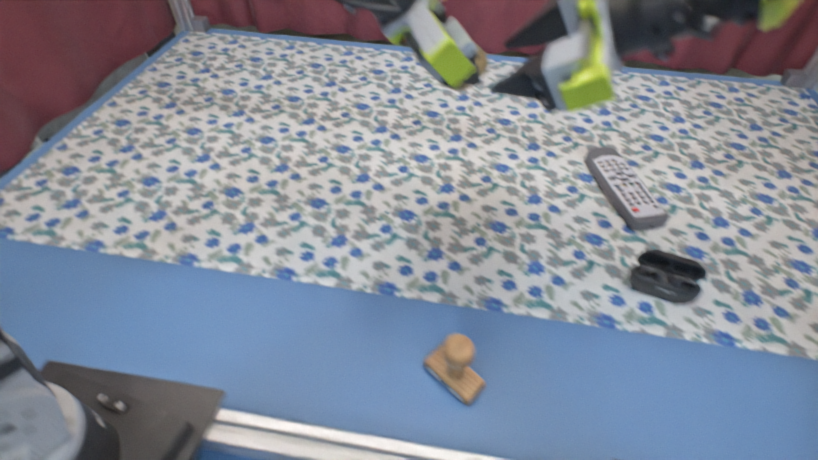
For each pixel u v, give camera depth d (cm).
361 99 84.6
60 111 78.9
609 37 33.7
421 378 47.7
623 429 44.5
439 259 58.6
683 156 74.4
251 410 45.1
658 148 75.8
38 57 73.3
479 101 84.9
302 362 48.7
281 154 72.9
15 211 63.2
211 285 55.3
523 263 58.4
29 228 61.1
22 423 27.9
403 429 44.1
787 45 88.5
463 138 76.8
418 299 54.4
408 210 64.7
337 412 45.1
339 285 55.6
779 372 48.9
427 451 39.9
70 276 55.9
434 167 71.4
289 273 56.7
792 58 90.9
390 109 82.5
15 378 26.6
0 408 26.3
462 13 94.8
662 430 44.5
